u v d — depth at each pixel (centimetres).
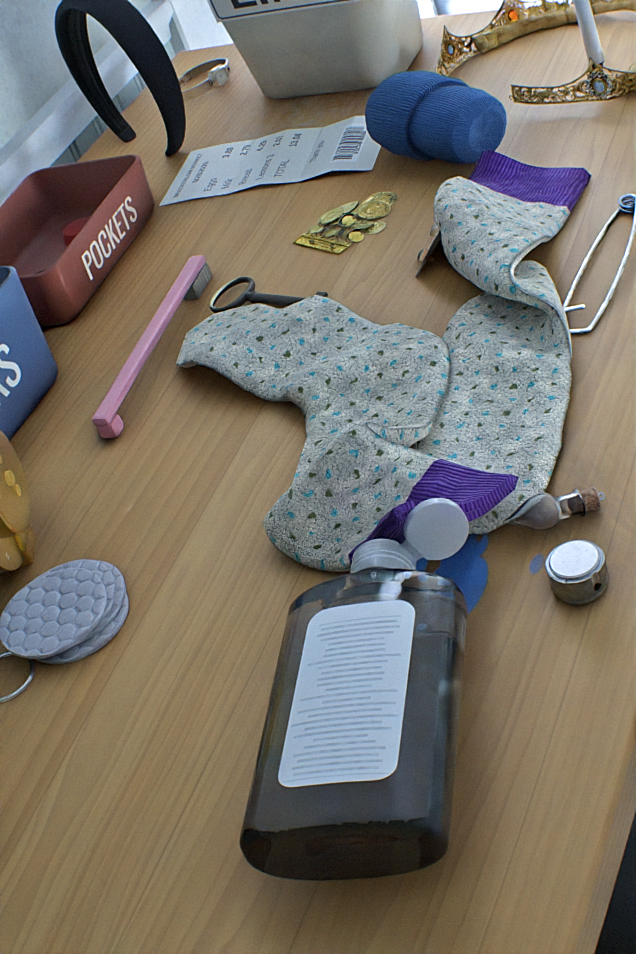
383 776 48.2
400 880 49.9
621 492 61.8
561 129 88.9
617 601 57.0
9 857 56.2
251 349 76.1
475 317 73.5
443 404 69.1
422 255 80.0
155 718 60.0
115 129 108.5
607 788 50.2
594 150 85.6
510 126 91.2
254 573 65.2
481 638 57.9
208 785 56.2
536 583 59.3
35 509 74.4
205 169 99.7
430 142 86.0
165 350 82.5
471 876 49.1
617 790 50.1
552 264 77.1
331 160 94.0
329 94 103.8
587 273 75.5
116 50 114.9
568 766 51.5
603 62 93.9
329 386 72.1
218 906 51.4
